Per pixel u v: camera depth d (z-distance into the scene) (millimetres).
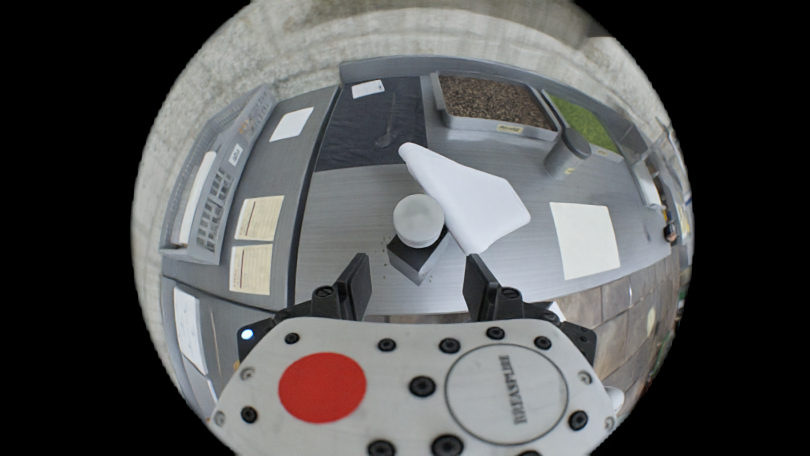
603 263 299
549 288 294
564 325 60
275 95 493
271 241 337
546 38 275
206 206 349
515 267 310
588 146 264
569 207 343
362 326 52
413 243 150
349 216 348
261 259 324
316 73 457
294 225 351
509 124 374
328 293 81
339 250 328
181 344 214
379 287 308
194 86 210
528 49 345
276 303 298
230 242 340
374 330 50
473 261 109
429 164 178
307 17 238
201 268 319
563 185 361
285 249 331
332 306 71
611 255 303
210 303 290
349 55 417
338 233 338
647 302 914
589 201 348
